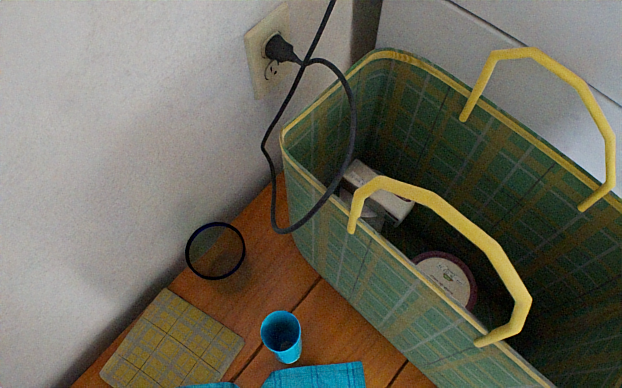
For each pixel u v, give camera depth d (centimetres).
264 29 50.8
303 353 64.3
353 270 50.3
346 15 65.5
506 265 25.9
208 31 44.6
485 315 66.0
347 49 72.9
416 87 48.2
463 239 63.0
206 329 65.1
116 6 34.4
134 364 63.0
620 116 47.0
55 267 47.8
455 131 48.4
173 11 39.4
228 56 49.5
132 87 41.1
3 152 34.0
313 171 56.0
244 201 77.4
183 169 56.2
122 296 63.8
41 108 34.6
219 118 55.6
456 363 45.5
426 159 56.0
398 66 47.6
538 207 46.8
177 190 58.1
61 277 49.8
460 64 58.1
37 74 32.4
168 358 63.5
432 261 60.0
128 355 63.1
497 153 46.0
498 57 37.3
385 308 51.1
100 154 43.1
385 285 45.2
